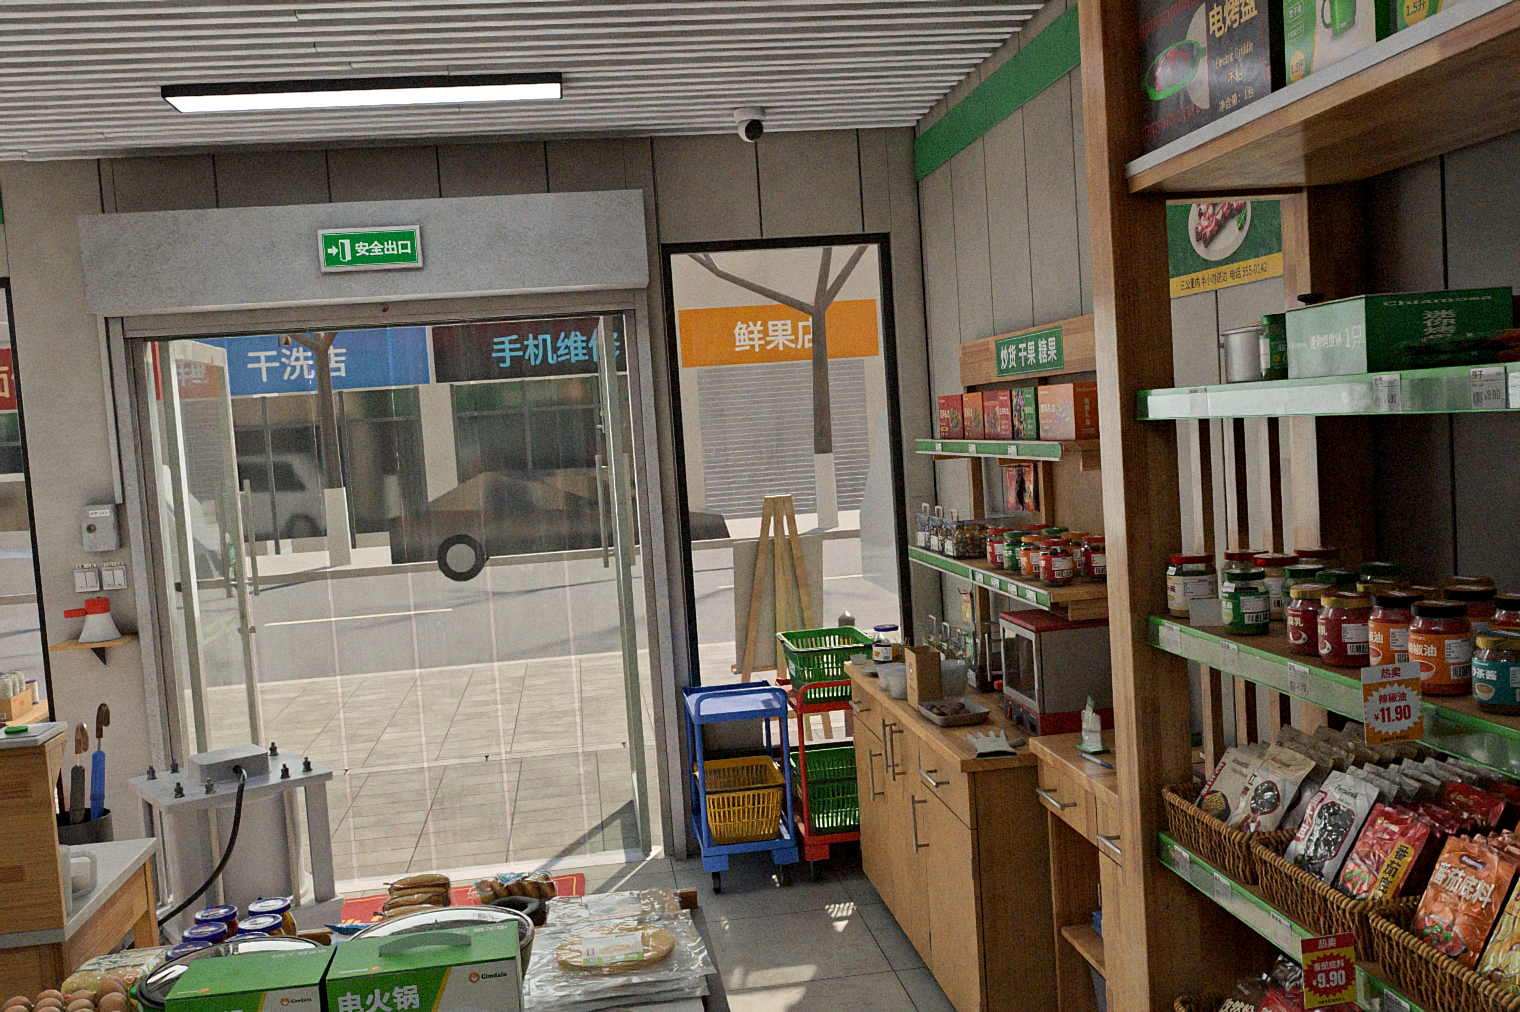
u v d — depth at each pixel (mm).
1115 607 2549
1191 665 3388
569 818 6260
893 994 4133
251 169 5239
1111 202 2433
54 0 3375
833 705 5087
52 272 5168
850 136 5531
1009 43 4361
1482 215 2199
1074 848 3454
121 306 4922
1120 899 2957
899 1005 4054
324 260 4982
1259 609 2202
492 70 4285
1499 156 2149
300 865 3879
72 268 5176
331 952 1949
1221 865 2290
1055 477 4157
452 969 1871
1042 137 4133
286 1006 1843
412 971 1863
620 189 5424
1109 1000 3069
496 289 5089
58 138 4792
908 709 4094
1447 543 2352
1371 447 2529
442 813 6489
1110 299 2462
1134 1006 2605
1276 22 1988
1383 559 2543
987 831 3503
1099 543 3846
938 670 4053
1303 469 2567
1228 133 2059
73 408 5206
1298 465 2583
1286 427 2852
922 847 4038
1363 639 1895
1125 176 2431
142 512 5239
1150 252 2447
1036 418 3887
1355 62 1717
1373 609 1914
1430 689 1706
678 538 5537
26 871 2796
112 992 2200
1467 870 1773
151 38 3770
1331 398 1830
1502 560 2215
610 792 6662
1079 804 3165
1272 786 2274
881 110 5250
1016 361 4309
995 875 3513
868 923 4723
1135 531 2474
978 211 4812
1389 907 1849
